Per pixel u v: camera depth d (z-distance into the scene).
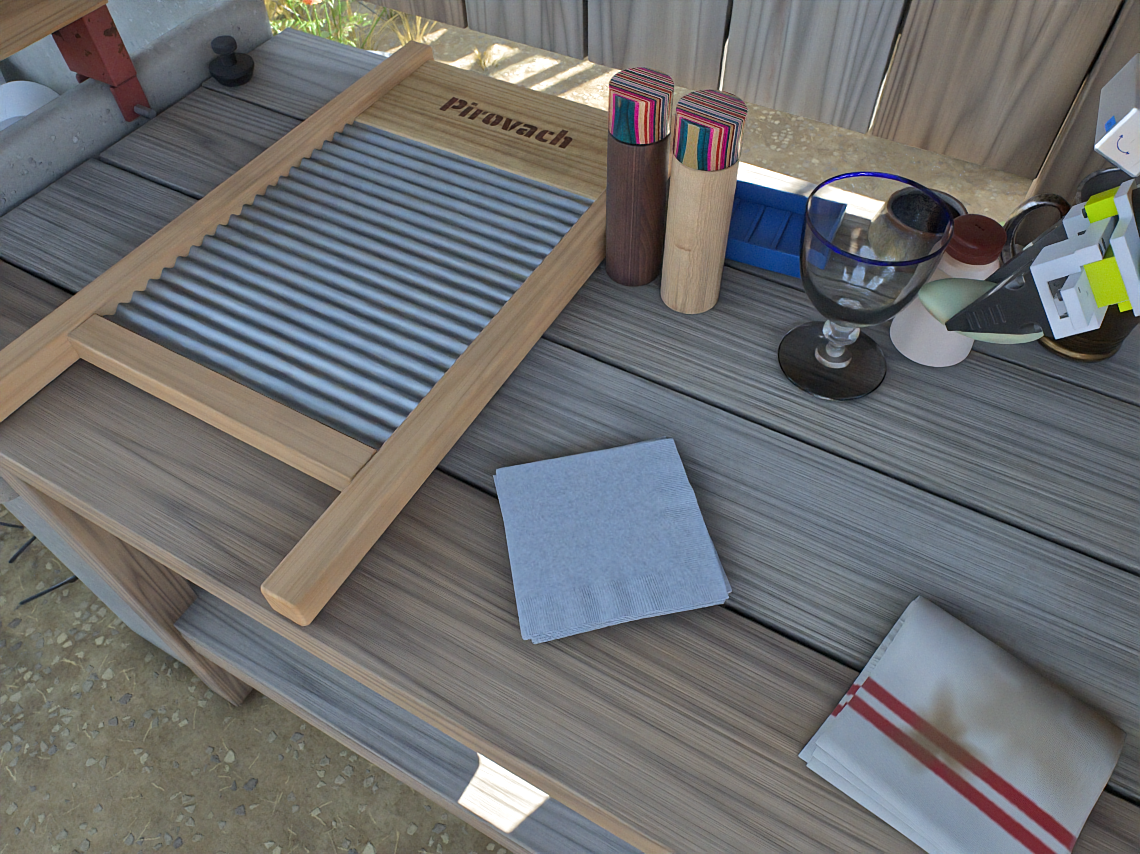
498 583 0.539
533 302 0.654
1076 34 0.617
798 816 0.450
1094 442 0.598
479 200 0.755
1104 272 0.412
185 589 1.101
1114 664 0.499
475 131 0.816
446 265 0.705
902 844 0.441
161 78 0.890
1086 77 0.662
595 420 0.620
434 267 0.698
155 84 0.886
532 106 0.841
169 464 0.603
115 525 0.579
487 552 0.553
